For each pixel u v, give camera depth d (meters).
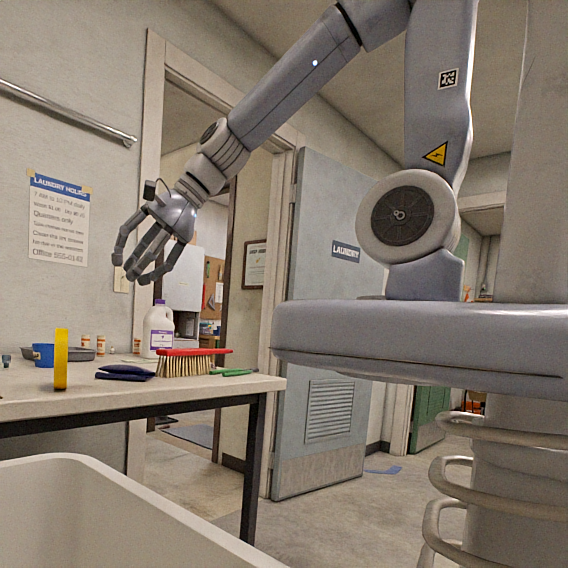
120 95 1.531
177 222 0.671
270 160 2.678
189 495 2.485
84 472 0.507
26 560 0.505
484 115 2.520
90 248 1.519
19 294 1.360
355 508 2.450
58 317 1.464
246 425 2.880
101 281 1.567
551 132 0.318
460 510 2.516
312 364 0.420
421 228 0.472
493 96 2.319
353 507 2.463
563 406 0.407
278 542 2.003
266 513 2.310
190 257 4.966
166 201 0.670
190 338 5.322
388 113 2.572
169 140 3.172
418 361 0.357
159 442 3.531
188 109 2.689
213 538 0.349
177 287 4.878
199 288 5.129
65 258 1.455
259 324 2.777
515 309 0.319
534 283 0.328
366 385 2.889
